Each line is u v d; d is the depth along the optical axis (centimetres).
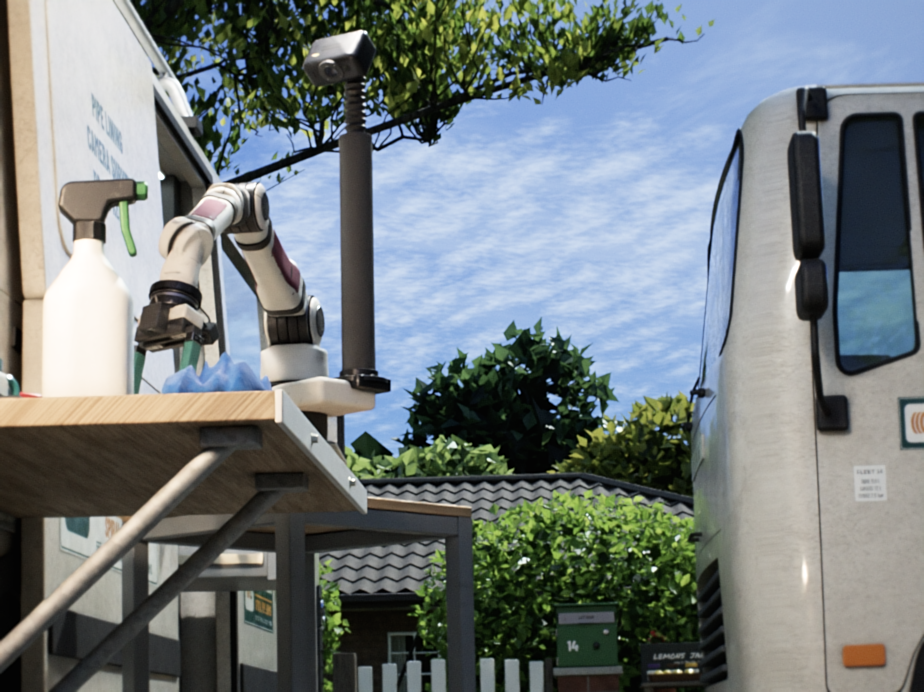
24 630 217.1
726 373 624.5
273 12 1315.3
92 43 361.4
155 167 415.0
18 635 217.0
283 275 321.0
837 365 605.1
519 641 1235.8
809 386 604.9
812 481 599.8
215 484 266.3
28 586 300.7
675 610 1251.0
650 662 1043.7
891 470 598.8
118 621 348.9
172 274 277.8
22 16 317.0
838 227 614.2
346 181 332.2
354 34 332.3
